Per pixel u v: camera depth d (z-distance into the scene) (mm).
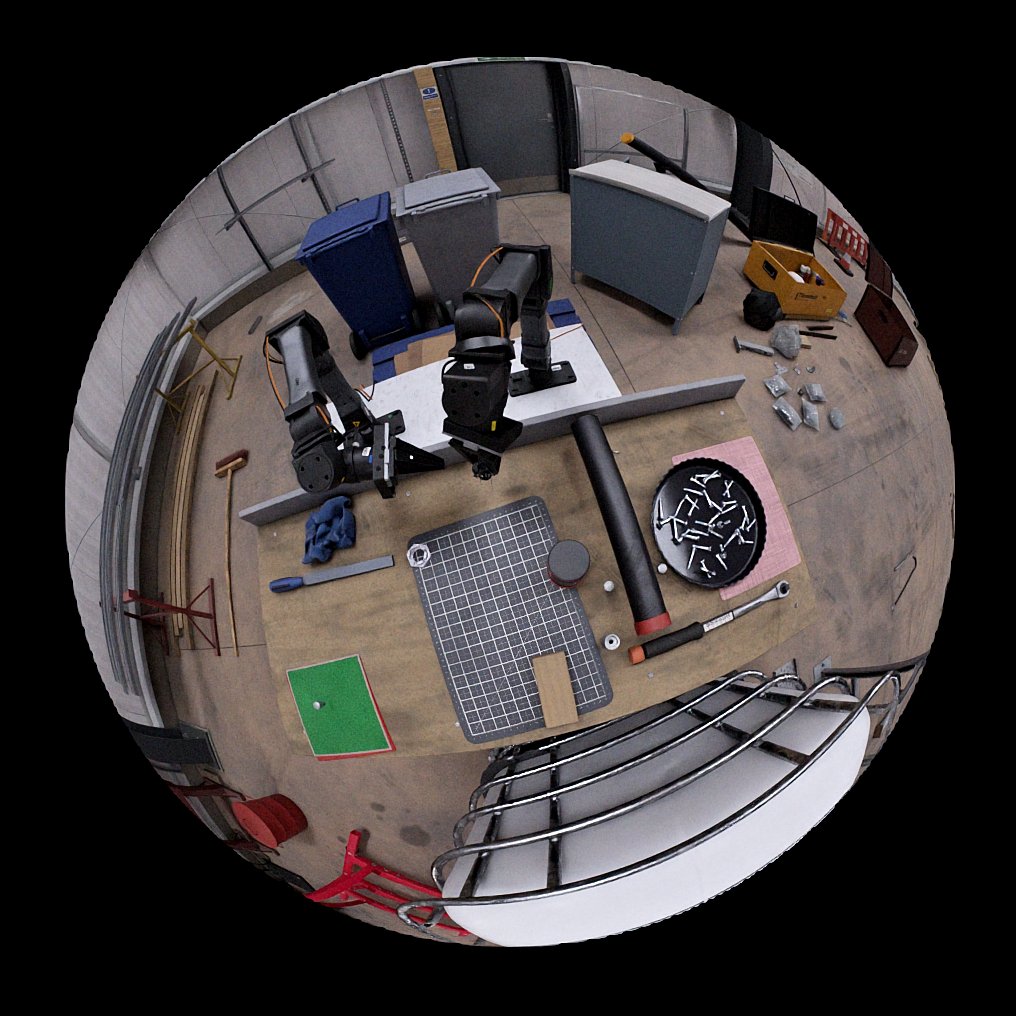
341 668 677
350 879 794
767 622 620
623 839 388
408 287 1905
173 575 1729
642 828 400
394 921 756
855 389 1732
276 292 2710
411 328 2044
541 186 2729
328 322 2340
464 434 526
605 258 1811
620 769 660
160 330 2002
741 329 1958
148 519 1808
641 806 461
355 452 539
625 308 2068
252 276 2479
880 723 860
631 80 980
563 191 2765
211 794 963
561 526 742
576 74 1076
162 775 627
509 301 429
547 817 574
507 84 1326
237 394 2238
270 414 2093
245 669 1529
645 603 580
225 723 1406
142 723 919
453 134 1812
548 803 648
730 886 161
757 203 1461
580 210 1586
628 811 460
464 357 441
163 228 924
